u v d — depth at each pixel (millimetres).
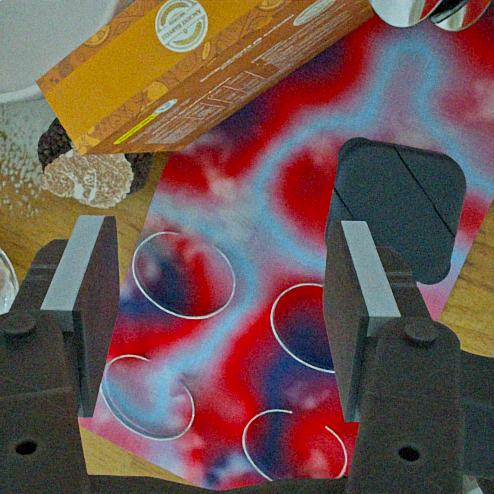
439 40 371
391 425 81
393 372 98
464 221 380
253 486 82
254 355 417
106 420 445
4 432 78
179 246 418
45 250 136
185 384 425
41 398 84
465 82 371
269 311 411
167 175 414
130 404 440
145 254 424
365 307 115
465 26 346
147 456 442
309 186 397
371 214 290
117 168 379
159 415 436
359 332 114
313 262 402
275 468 424
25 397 84
